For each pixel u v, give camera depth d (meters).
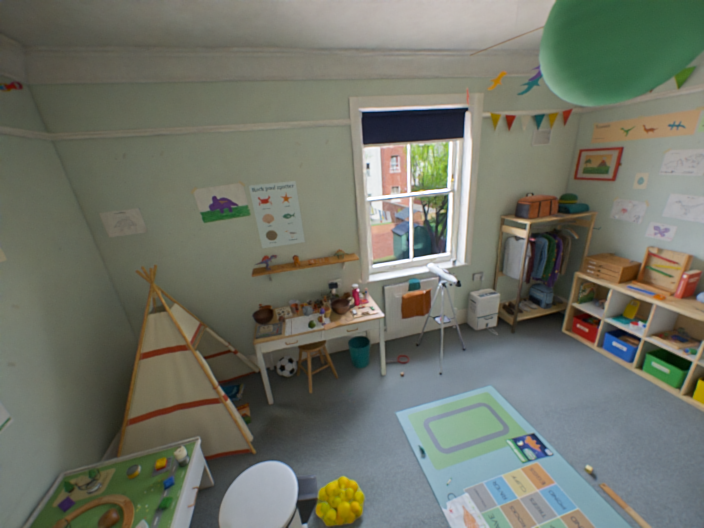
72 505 1.539
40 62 1.882
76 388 1.941
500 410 2.414
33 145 1.922
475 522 1.695
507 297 3.791
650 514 1.670
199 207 2.482
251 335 3.020
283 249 2.799
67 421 1.829
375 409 2.528
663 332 2.582
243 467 2.125
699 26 0.637
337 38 2.042
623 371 2.722
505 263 3.444
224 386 2.907
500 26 2.065
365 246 2.997
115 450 2.177
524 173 3.215
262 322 2.615
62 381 1.841
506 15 1.904
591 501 1.750
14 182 1.739
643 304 2.844
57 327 1.872
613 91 0.774
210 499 1.933
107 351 2.301
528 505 1.756
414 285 3.213
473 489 1.863
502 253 3.520
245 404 2.694
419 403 2.553
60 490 1.624
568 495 1.789
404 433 2.285
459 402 2.524
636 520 1.641
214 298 2.786
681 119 2.386
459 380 2.775
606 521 1.652
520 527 1.657
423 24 1.935
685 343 2.452
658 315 2.514
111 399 2.256
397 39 2.143
